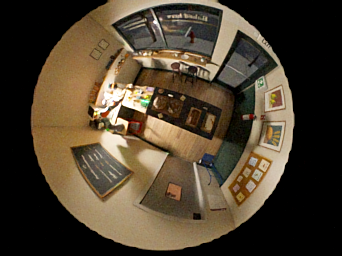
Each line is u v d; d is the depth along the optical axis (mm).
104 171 767
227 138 1838
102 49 1017
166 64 2156
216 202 599
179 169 1717
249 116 979
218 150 2044
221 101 2071
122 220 217
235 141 1399
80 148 814
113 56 1384
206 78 2029
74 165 471
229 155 1410
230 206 361
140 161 1459
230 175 987
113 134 2064
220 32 416
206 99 2219
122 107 2132
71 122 1058
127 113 2461
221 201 590
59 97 567
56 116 578
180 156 2382
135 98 1833
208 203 619
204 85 2236
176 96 1094
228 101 1993
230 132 1783
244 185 459
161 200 719
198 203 688
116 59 1609
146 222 285
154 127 2650
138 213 387
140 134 2788
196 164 2070
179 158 2354
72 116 1063
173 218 384
